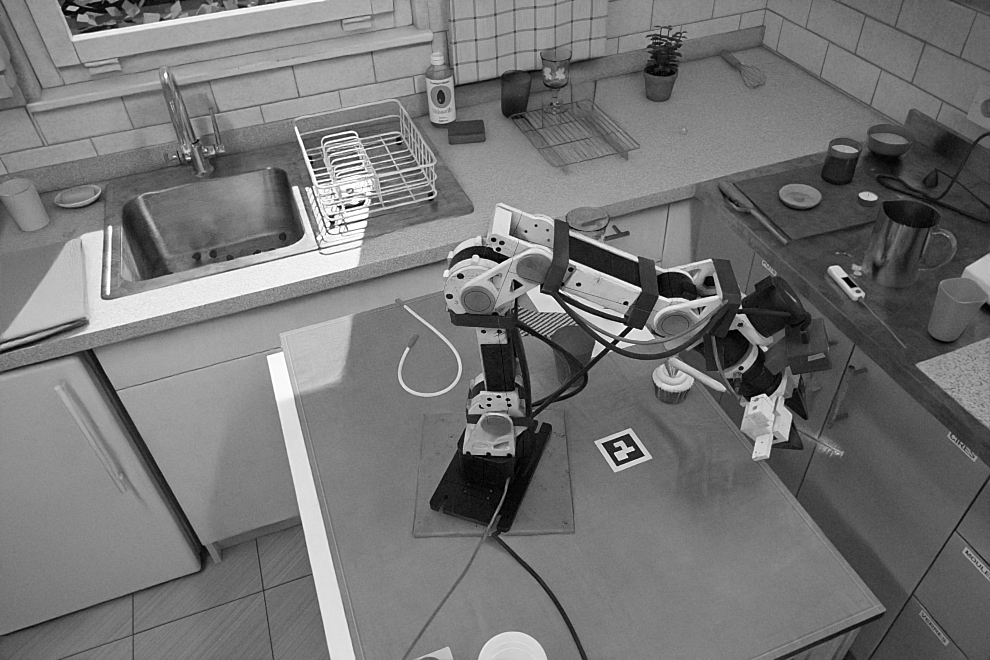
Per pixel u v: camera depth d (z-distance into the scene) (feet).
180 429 5.541
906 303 4.542
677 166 5.850
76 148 5.892
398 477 3.858
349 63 6.221
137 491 5.699
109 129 5.888
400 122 6.206
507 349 3.100
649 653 3.128
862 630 5.339
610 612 3.268
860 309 4.519
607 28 6.842
